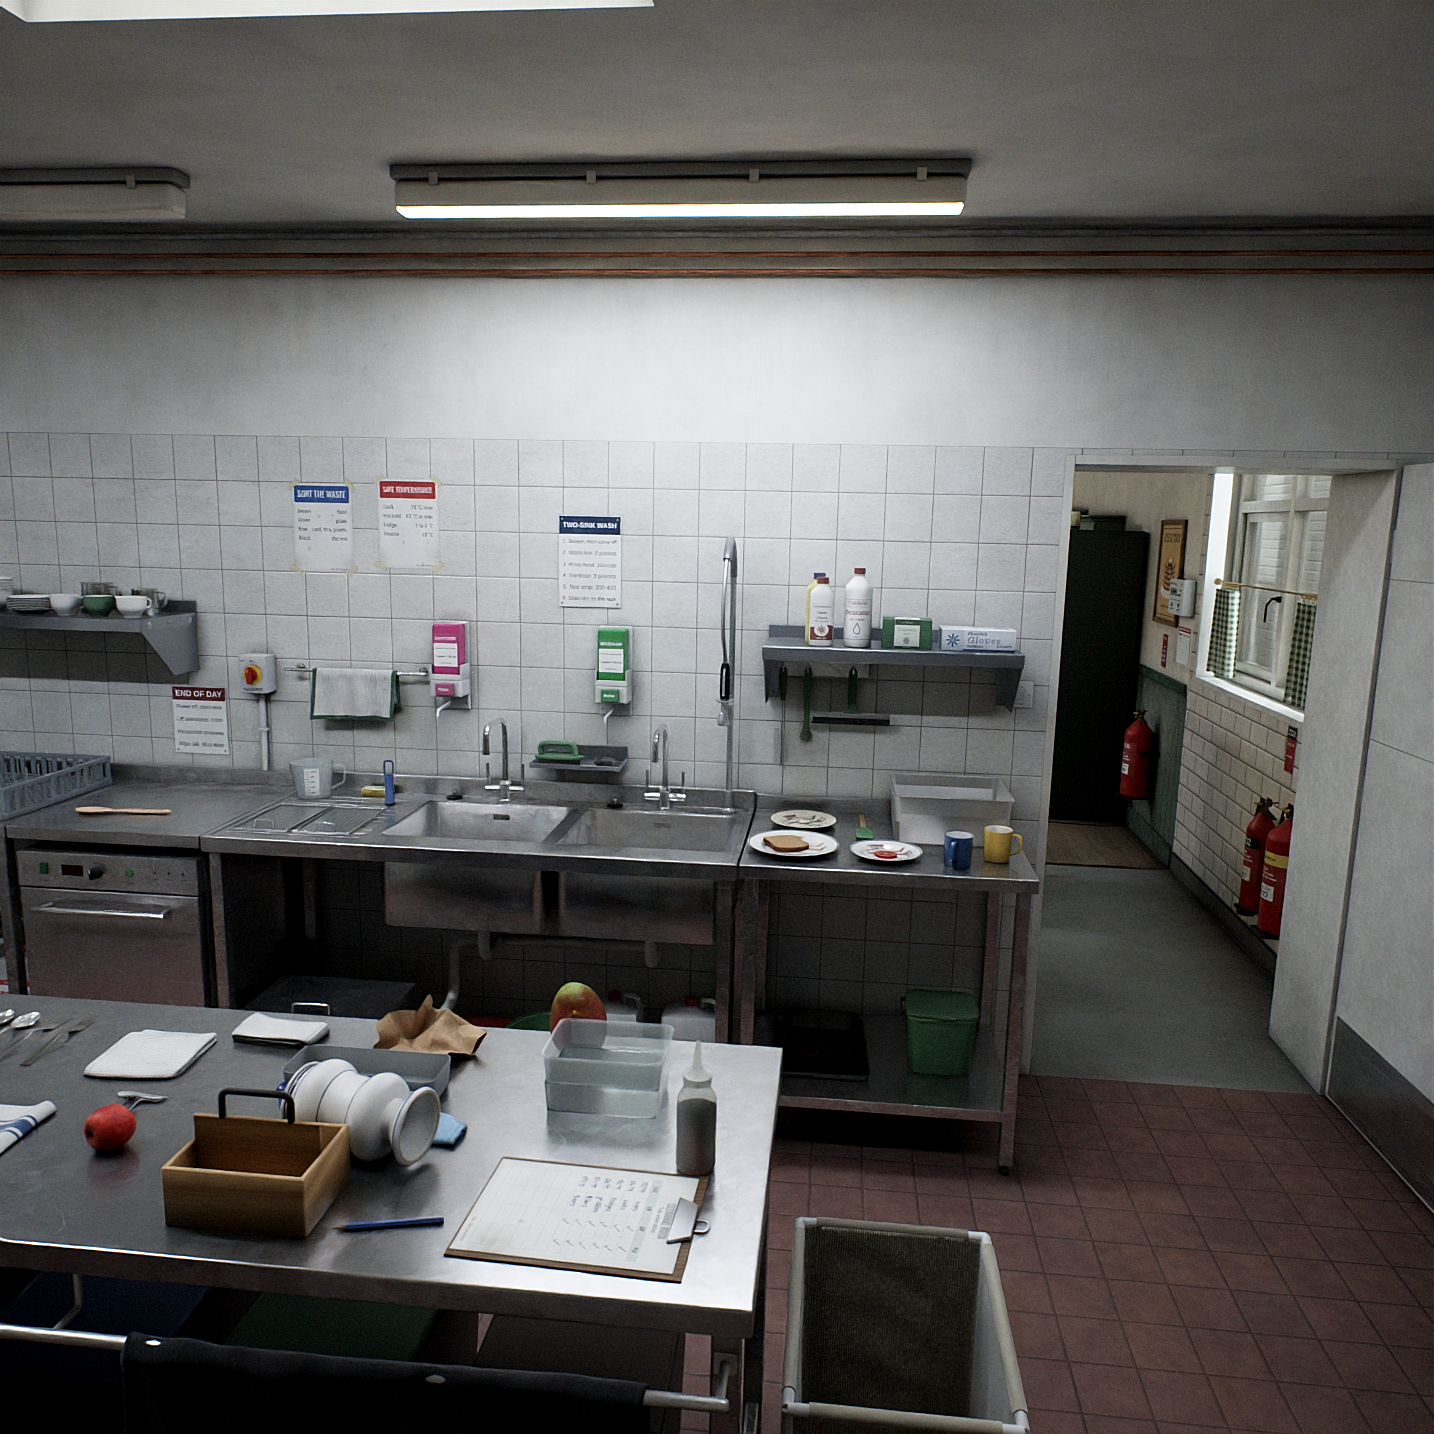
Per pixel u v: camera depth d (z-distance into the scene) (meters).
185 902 3.330
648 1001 3.913
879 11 1.971
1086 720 7.036
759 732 3.704
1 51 2.229
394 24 2.067
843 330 3.457
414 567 3.732
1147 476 6.942
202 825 3.387
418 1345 1.761
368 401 3.654
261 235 3.517
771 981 3.851
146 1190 1.566
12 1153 1.648
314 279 3.604
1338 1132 3.483
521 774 3.753
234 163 2.914
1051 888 5.787
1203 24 1.994
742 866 3.115
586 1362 1.728
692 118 2.515
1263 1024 4.238
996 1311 1.738
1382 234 3.184
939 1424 1.518
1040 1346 2.543
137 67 2.295
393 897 3.370
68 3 2.077
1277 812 4.702
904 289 3.417
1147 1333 2.591
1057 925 5.248
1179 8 1.935
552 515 3.653
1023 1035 3.786
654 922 3.294
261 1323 1.796
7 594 3.734
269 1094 1.513
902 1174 3.205
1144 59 2.147
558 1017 1.923
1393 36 2.025
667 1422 1.780
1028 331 3.400
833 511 3.555
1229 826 5.264
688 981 3.884
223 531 3.783
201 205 3.322
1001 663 3.285
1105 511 8.024
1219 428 3.389
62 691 3.948
